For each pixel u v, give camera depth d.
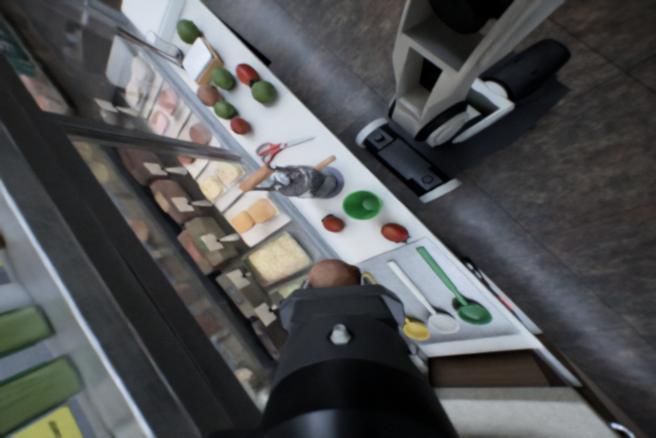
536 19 0.244
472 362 0.495
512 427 0.383
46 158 0.274
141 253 0.275
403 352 0.112
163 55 0.620
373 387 0.081
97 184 0.298
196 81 0.656
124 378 0.187
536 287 1.009
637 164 0.779
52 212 0.234
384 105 1.125
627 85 0.747
